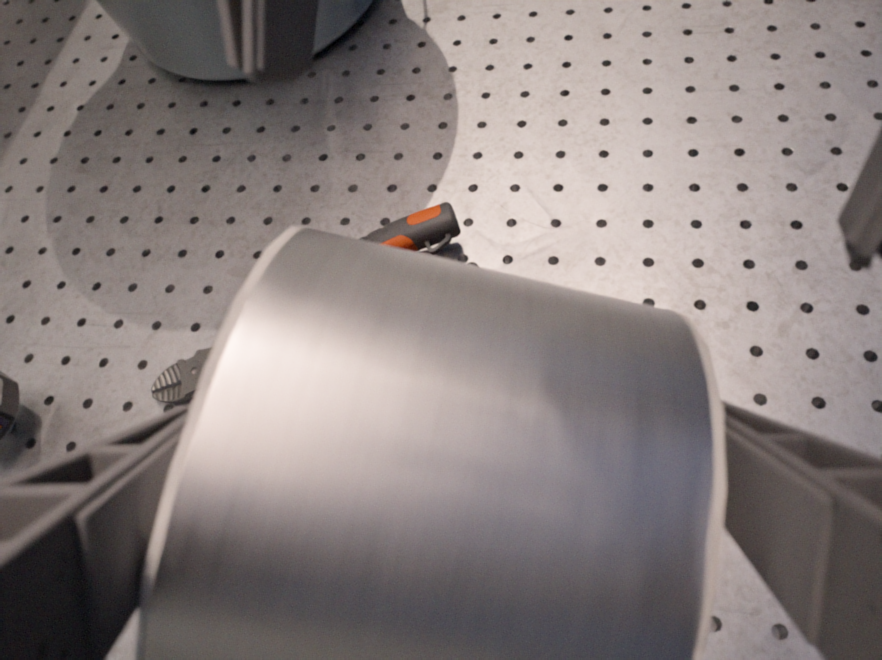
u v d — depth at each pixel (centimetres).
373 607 7.0
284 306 8.0
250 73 8.5
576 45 43.8
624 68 42.2
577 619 7.0
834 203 35.4
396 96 44.3
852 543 6.0
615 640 7.1
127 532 6.8
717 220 36.1
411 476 7.2
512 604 7.0
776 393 31.3
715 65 41.1
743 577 28.0
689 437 7.7
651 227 37.3
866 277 33.2
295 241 9.1
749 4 43.0
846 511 6.1
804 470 6.8
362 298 8.3
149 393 36.8
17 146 48.1
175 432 8.4
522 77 43.3
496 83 43.4
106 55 51.4
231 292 39.1
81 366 38.4
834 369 31.4
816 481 6.6
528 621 7.0
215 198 42.7
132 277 40.8
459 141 41.6
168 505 7.0
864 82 38.7
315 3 8.9
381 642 7.0
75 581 6.0
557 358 8.1
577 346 8.3
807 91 39.1
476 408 7.6
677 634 7.1
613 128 40.1
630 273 35.4
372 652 7.0
